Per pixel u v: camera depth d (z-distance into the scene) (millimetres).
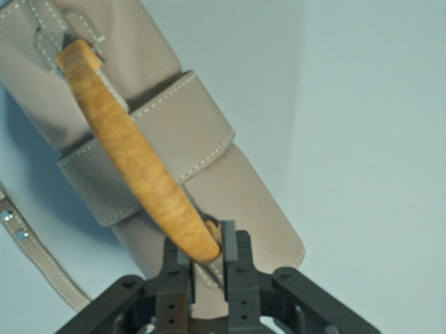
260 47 550
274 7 548
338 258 576
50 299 554
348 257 577
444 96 570
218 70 549
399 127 569
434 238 583
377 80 563
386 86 564
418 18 561
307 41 554
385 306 585
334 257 575
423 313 589
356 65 560
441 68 568
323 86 559
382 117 567
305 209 568
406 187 575
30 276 550
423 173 576
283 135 560
